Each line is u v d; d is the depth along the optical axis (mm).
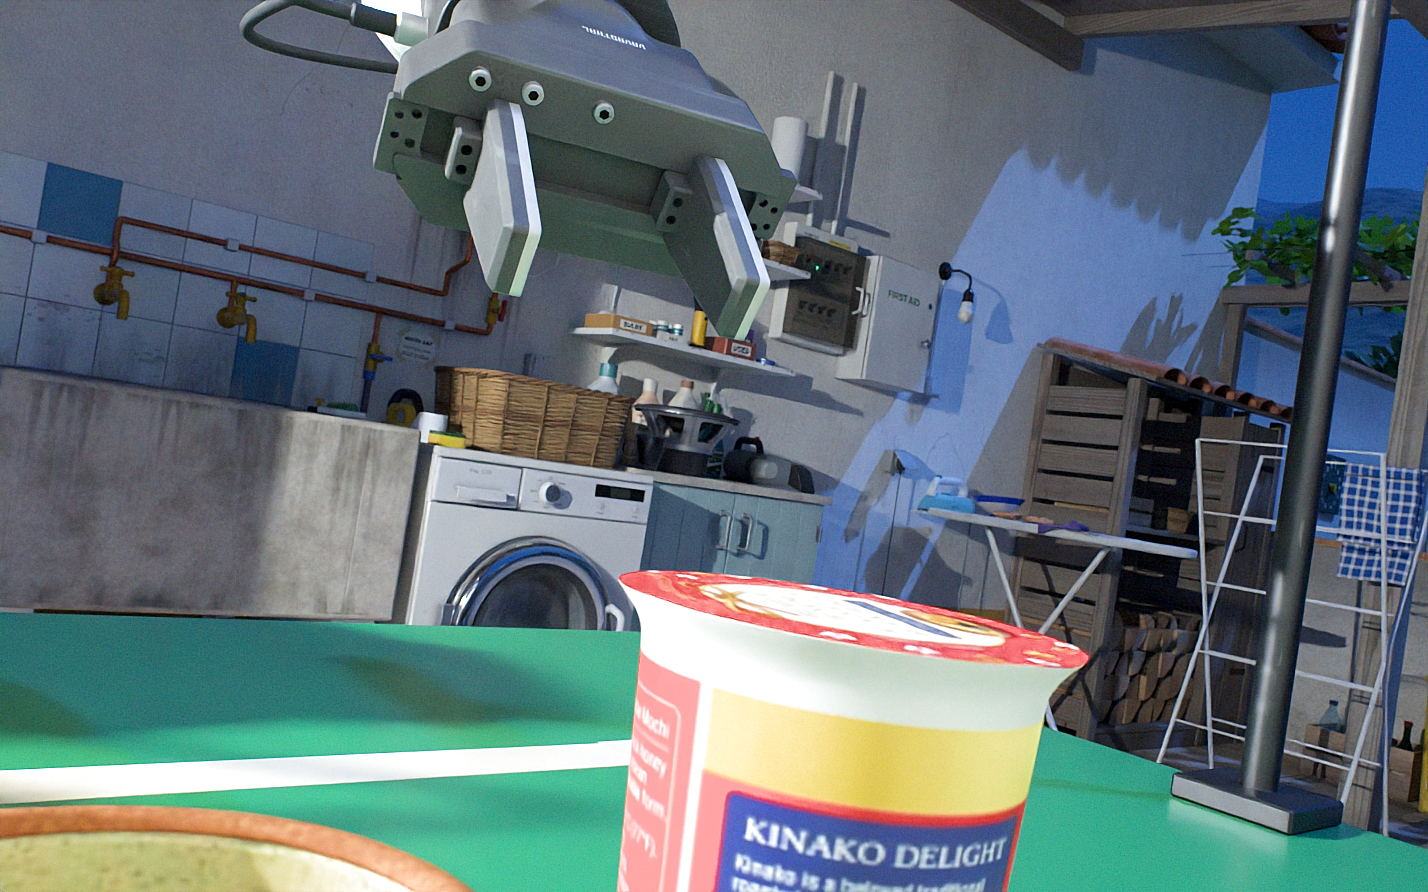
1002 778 151
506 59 312
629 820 165
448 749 457
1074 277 4978
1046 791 541
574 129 330
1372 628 3544
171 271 2706
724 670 148
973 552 4697
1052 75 4763
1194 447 5231
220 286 2776
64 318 2576
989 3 4384
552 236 351
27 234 2499
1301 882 454
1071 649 169
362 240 2995
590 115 328
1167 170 5371
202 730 432
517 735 495
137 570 2166
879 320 4016
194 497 2218
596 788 436
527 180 292
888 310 4041
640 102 330
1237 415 5075
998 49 4532
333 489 2388
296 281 2888
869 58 4091
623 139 336
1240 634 5205
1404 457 3536
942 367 4479
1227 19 4209
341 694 519
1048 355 4848
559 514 2736
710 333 3742
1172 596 5221
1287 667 559
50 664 494
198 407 2209
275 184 2846
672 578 182
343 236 2955
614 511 2830
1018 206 4693
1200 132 5526
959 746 145
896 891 144
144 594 2177
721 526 3238
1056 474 4992
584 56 336
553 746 485
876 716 142
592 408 2903
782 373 3630
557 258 3362
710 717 150
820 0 3922
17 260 2510
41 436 2049
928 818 145
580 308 3426
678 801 153
